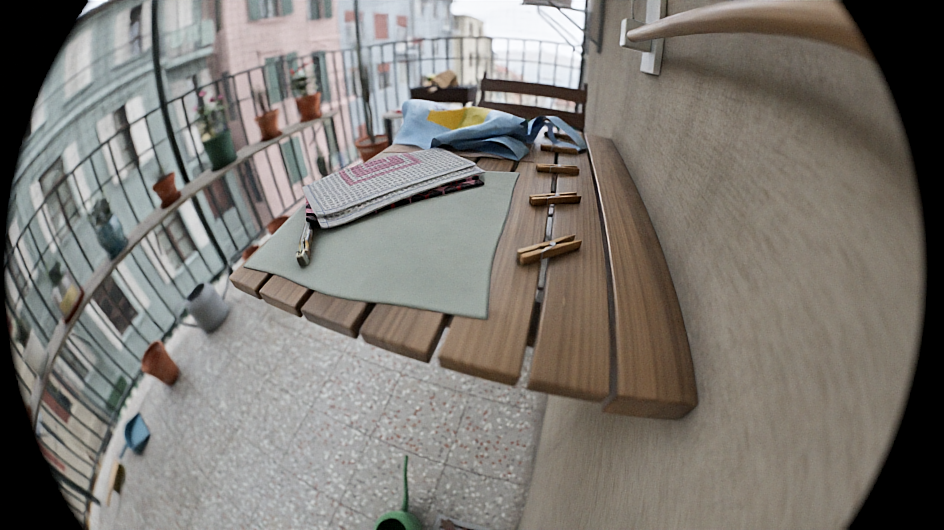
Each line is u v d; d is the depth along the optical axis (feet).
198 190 2.682
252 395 2.727
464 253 0.912
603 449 0.993
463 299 0.768
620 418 0.950
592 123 3.251
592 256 0.904
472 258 0.893
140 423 1.844
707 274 0.607
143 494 1.067
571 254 0.912
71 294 0.844
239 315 3.651
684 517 0.340
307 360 3.197
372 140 6.797
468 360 0.634
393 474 2.283
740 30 0.217
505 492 2.166
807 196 0.233
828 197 0.175
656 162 1.076
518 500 2.097
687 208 0.767
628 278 0.825
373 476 2.247
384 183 1.209
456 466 2.375
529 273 0.845
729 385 0.407
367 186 1.195
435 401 2.905
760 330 0.352
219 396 2.613
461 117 1.742
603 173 1.449
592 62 3.467
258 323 3.571
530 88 3.081
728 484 0.274
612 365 0.643
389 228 1.023
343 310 0.739
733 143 0.481
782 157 0.295
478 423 2.721
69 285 0.817
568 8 3.514
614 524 0.607
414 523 1.720
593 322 0.704
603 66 2.526
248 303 3.849
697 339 0.596
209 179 2.841
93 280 1.292
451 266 0.867
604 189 1.292
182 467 1.716
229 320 3.560
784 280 0.301
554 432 2.027
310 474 2.162
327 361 3.212
